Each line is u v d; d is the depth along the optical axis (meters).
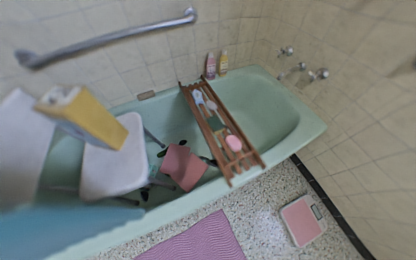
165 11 0.519
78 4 0.365
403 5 0.300
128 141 0.554
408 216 0.429
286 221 0.784
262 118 1.048
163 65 0.718
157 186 0.851
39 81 0.464
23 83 0.437
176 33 0.615
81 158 0.746
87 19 0.410
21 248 0.156
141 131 0.589
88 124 0.369
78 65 0.510
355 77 0.477
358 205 0.610
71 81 0.540
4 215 0.113
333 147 0.684
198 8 0.566
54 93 0.331
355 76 0.476
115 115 0.740
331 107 0.627
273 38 0.805
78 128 0.365
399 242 0.479
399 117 0.378
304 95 0.759
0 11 0.305
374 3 0.339
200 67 0.843
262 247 0.734
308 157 0.887
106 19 0.442
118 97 0.735
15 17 0.319
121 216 0.316
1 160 0.252
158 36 0.589
